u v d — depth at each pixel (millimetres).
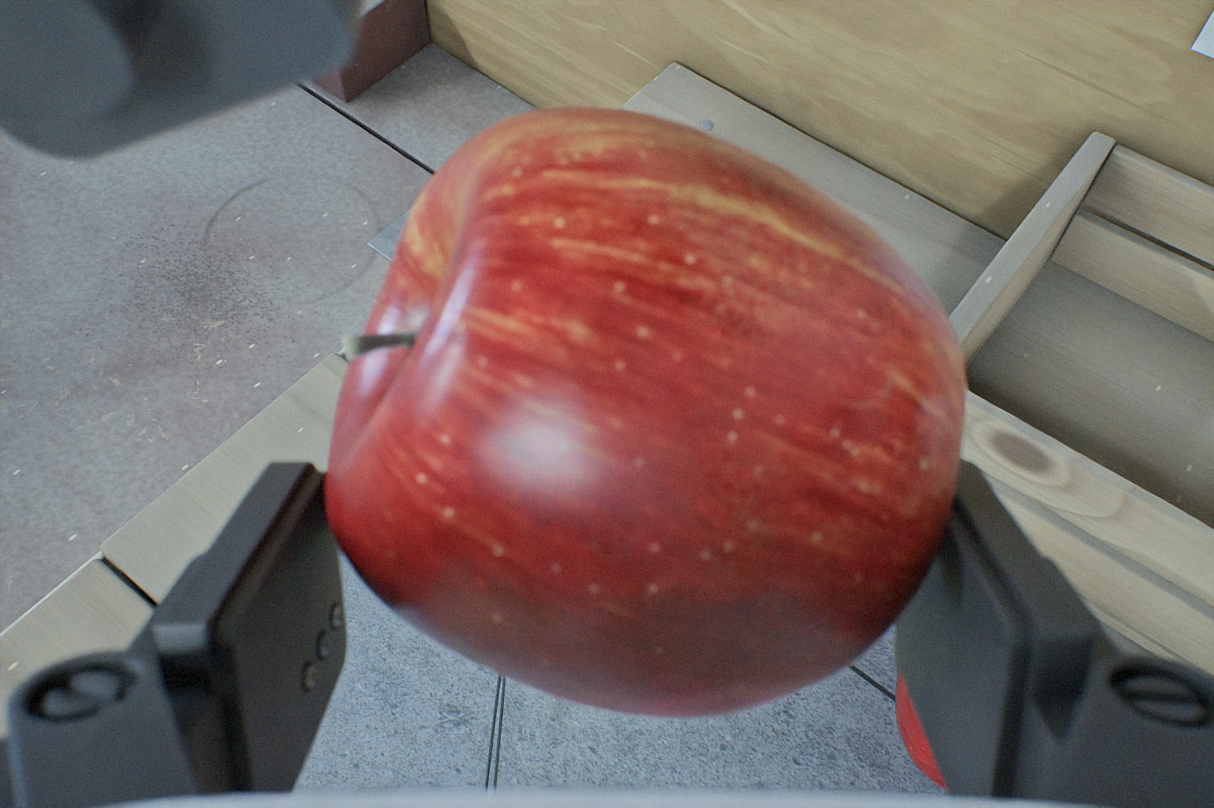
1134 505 450
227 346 742
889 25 610
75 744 94
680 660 119
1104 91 554
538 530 109
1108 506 460
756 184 122
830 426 113
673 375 108
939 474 123
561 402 106
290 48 75
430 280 144
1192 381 584
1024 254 513
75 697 103
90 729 96
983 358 589
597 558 110
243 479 554
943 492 124
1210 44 503
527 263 109
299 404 579
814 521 114
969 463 138
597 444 107
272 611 120
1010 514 126
